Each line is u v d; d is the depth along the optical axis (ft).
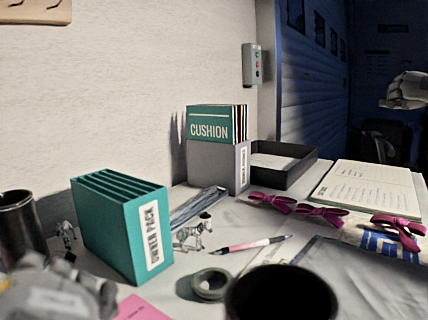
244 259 1.250
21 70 1.226
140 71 1.898
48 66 1.349
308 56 4.756
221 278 1.092
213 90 2.658
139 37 1.837
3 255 1.010
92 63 1.577
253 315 0.664
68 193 1.563
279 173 2.074
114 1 1.610
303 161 2.380
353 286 0.935
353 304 0.839
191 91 2.390
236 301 0.598
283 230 1.494
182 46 2.212
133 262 1.026
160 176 2.216
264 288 0.642
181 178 2.437
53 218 1.491
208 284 1.084
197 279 1.041
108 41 1.640
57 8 1.264
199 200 1.793
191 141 2.183
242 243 1.393
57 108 1.439
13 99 1.218
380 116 12.180
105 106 1.707
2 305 0.332
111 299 0.607
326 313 0.506
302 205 1.607
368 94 12.338
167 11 2.009
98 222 1.146
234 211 1.781
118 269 1.140
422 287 0.825
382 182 2.014
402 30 10.352
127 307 0.940
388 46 11.049
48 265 1.177
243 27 2.978
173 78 2.184
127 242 1.009
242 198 1.990
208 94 2.600
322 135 6.243
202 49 2.432
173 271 1.178
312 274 0.573
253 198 1.843
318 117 5.661
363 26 11.580
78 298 0.451
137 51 1.846
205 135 2.085
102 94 1.675
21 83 1.240
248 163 2.116
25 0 1.106
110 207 1.029
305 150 2.952
